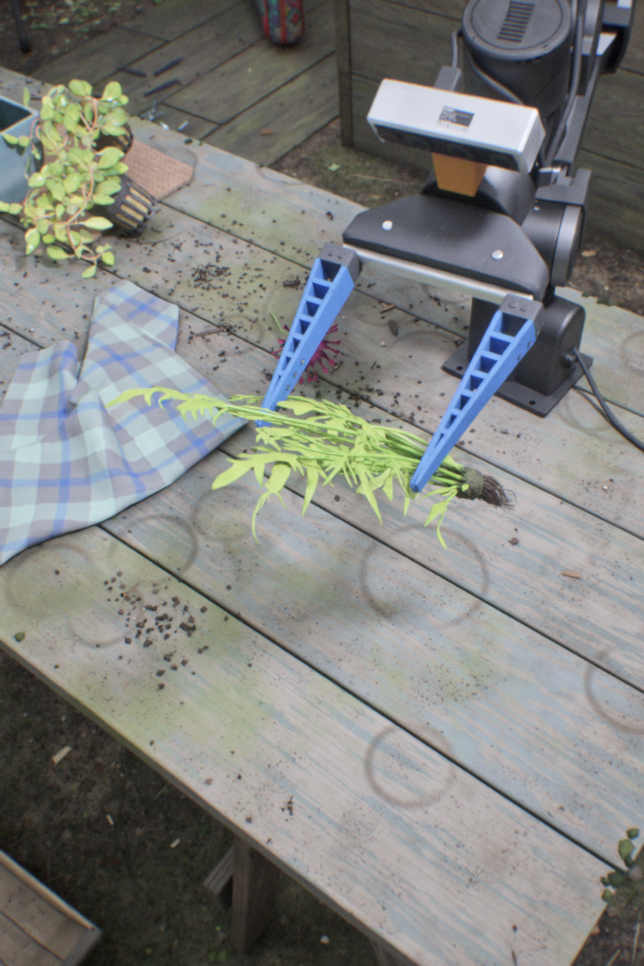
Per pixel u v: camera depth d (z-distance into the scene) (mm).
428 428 788
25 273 942
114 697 646
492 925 542
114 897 1329
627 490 735
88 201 929
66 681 656
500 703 629
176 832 1384
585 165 2100
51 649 672
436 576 694
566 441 770
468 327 862
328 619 676
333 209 988
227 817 592
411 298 892
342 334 866
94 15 3110
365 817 586
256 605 686
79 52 2934
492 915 546
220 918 1302
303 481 758
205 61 2849
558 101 543
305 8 3046
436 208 565
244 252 950
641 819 576
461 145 506
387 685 641
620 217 2129
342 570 702
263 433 508
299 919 1298
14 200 1004
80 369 851
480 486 551
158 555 719
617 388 805
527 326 523
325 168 2446
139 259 951
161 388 519
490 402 802
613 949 1249
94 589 702
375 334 863
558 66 517
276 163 2481
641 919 1271
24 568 718
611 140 2023
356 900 555
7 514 742
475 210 557
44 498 748
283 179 1027
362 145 2467
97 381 811
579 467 752
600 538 708
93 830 1393
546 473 750
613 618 665
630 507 725
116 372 822
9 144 952
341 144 2515
